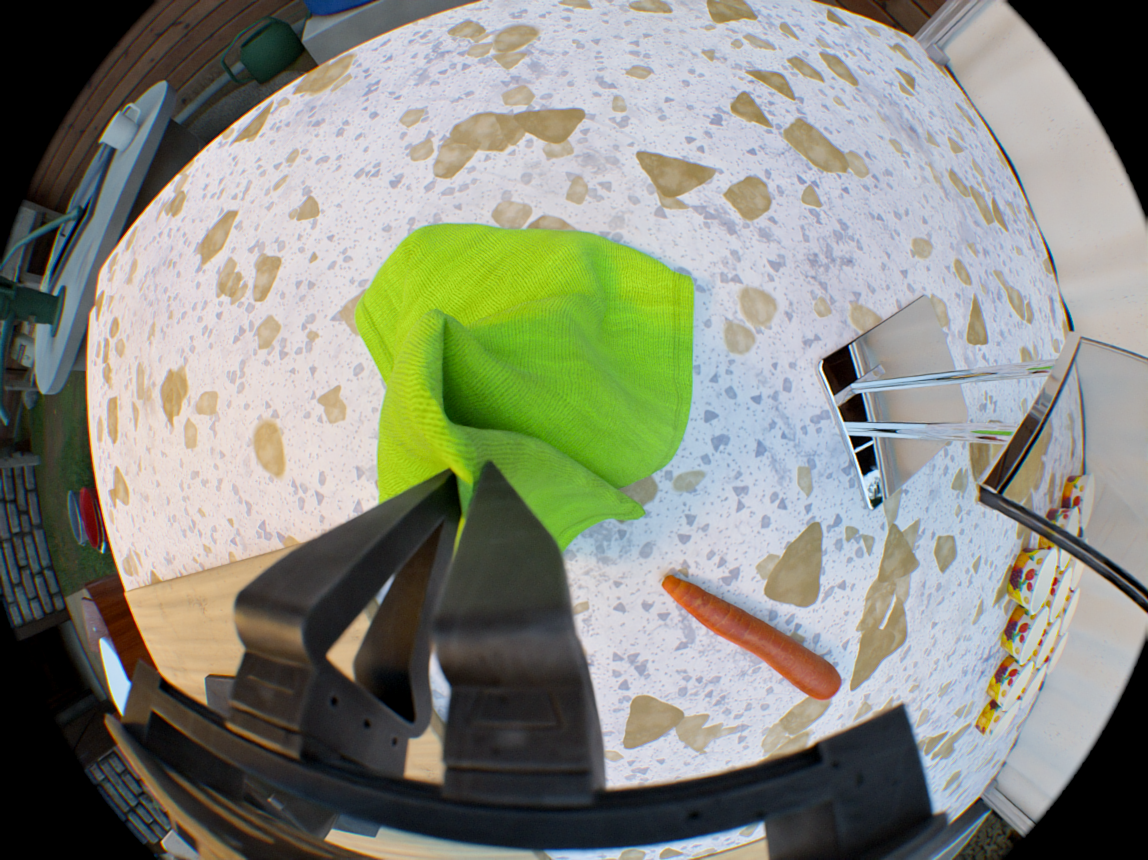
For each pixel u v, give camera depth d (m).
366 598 0.068
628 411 0.193
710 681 0.239
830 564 0.239
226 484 0.231
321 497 0.233
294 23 0.900
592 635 0.237
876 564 0.239
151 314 0.226
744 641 0.219
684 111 0.231
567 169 0.231
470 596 0.056
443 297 0.203
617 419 0.185
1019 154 0.209
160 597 0.214
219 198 0.226
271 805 0.136
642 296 0.224
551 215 0.232
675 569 0.237
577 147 0.231
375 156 0.229
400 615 0.088
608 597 0.237
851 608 0.240
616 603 0.237
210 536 0.232
